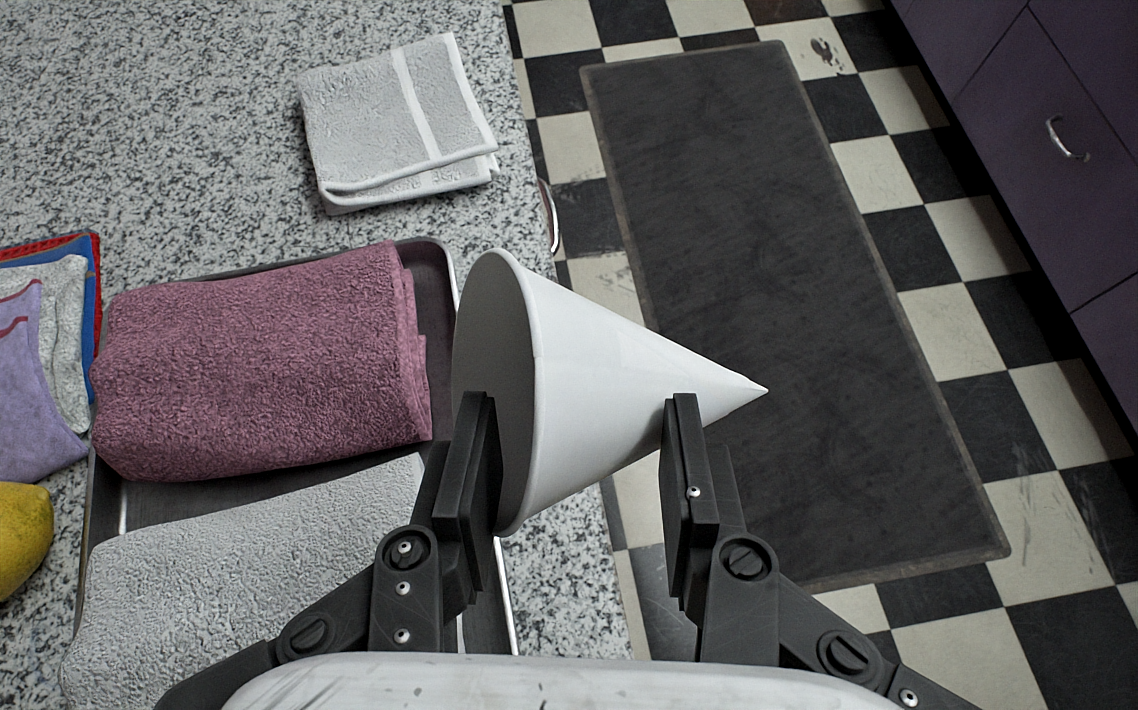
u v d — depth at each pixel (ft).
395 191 1.657
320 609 0.381
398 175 1.655
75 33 1.989
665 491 0.489
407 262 1.608
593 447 0.459
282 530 1.150
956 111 5.224
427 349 1.521
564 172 5.438
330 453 1.305
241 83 1.894
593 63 5.954
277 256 1.645
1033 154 4.558
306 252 1.649
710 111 5.665
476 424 0.466
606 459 0.480
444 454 0.479
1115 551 4.130
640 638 3.954
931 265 5.020
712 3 6.265
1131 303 4.020
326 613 0.379
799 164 5.413
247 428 1.246
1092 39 3.991
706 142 5.522
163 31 1.988
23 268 1.547
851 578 4.066
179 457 1.232
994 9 4.688
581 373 0.439
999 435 4.454
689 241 5.113
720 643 0.336
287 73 1.909
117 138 1.813
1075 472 4.342
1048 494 4.284
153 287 1.378
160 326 1.304
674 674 0.278
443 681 0.280
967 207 5.241
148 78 1.907
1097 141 4.068
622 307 4.901
